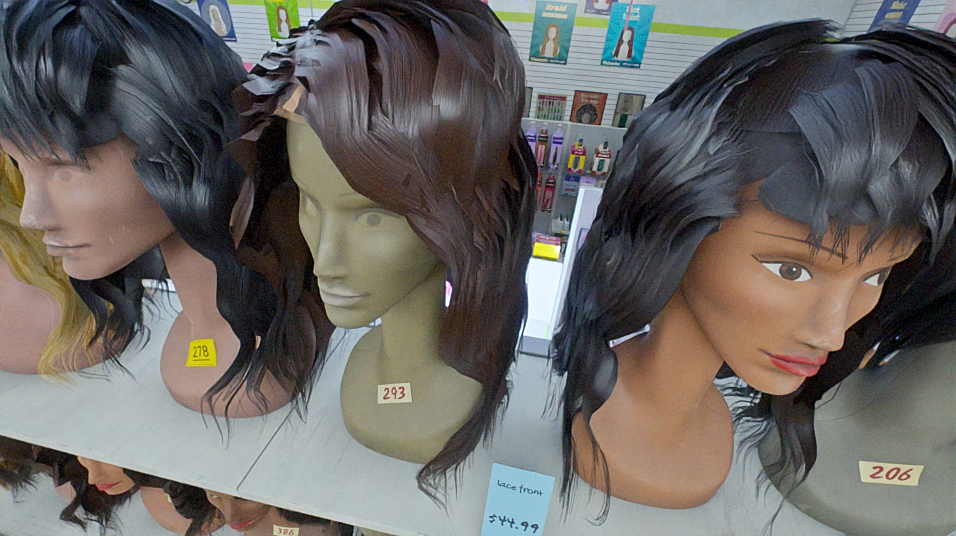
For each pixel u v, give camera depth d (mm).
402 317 397
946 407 358
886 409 399
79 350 531
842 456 425
